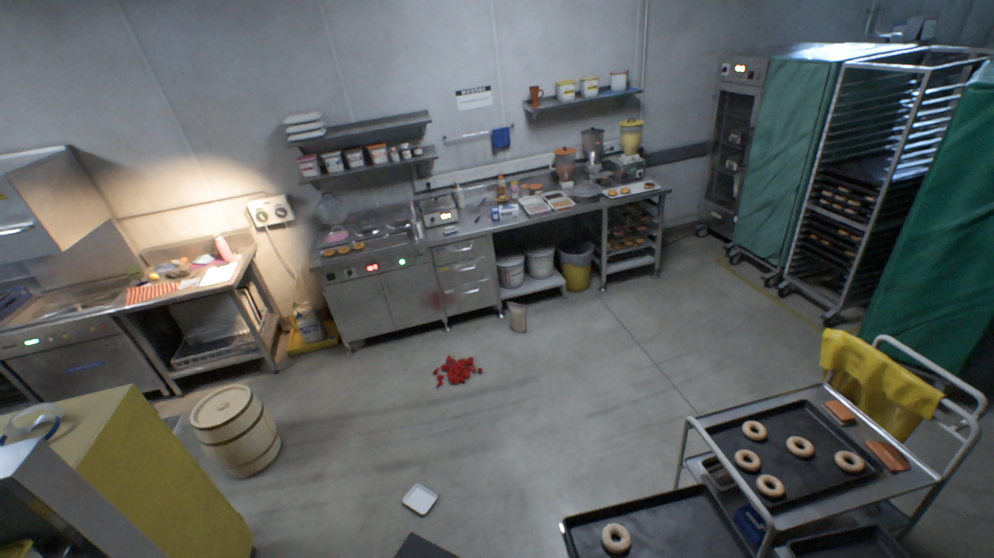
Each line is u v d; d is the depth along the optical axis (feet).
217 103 10.272
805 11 12.687
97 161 10.262
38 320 9.691
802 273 11.748
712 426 5.849
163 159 10.573
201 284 10.334
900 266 7.972
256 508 8.458
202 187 11.093
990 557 6.342
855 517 5.629
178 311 11.608
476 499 8.063
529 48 11.351
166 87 9.880
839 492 5.029
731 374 9.852
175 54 9.625
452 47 10.899
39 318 10.238
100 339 10.104
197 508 6.388
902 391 5.195
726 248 13.746
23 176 8.510
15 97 9.324
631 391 9.788
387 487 8.497
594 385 10.073
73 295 11.339
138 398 5.741
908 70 7.914
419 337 12.405
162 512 5.680
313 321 12.266
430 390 10.579
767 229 11.871
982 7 14.081
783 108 10.479
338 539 7.743
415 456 9.024
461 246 11.216
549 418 9.430
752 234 12.470
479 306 12.313
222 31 9.626
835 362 6.006
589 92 11.685
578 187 11.970
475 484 8.323
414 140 11.797
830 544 3.873
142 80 9.711
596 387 10.014
